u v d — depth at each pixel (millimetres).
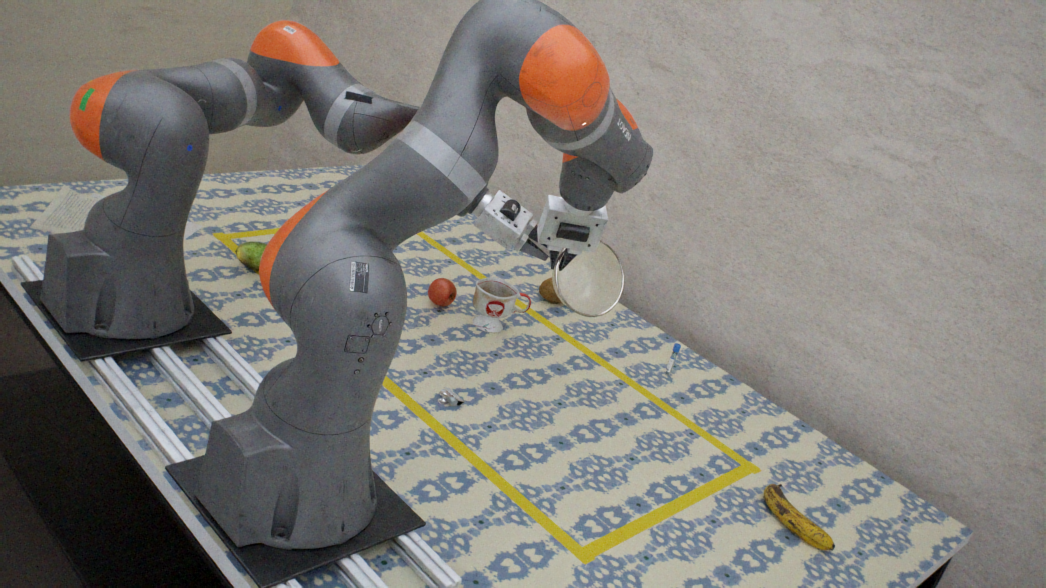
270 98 1966
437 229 2646
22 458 2188
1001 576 2042
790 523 1764
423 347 2050
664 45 2453
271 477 1344
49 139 3107
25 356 2935
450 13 2964
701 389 2191
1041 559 1983
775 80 2257
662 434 1974
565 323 2321
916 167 2060
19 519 2345
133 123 1608
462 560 1491
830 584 1666
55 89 3049
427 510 1577
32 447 2229
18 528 2319
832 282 2222
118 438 1630
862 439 2219
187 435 1595
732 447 1996
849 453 2096
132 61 3187
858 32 2109
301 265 1263
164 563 2016
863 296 2176
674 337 2543
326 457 1356
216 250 2211
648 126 2517
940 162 2025
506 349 2132
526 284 2467
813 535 1742
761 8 2259
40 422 2314
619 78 2561
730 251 2396
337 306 1239
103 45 3095
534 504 1662
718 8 2336
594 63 1313
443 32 2995
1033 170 1904
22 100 2992
